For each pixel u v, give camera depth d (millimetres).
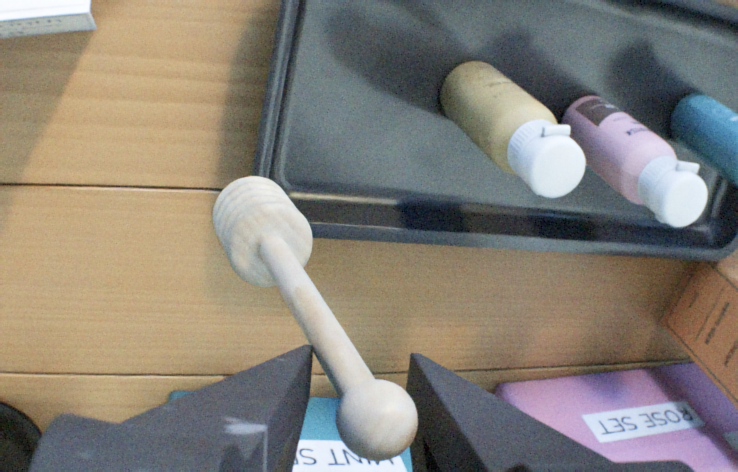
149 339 509
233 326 520
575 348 604
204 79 445
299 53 449
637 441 551
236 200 207
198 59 439
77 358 501
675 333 596
